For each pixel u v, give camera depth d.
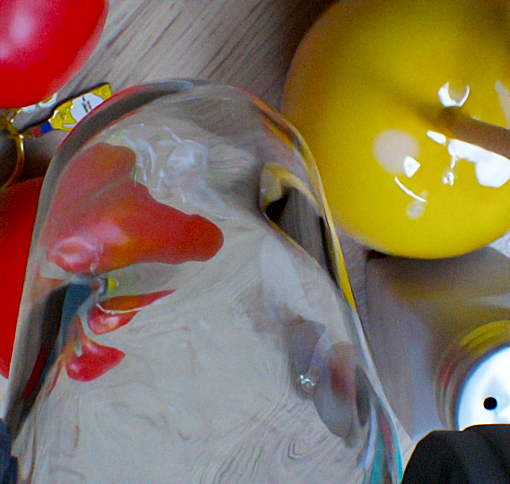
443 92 0.304
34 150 0.371
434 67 0.303
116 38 0.367
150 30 0.368
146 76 0.370
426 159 0.308
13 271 0.311
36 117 0.369
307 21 0.373
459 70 0.304
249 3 0.370
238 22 0.371
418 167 0.308
